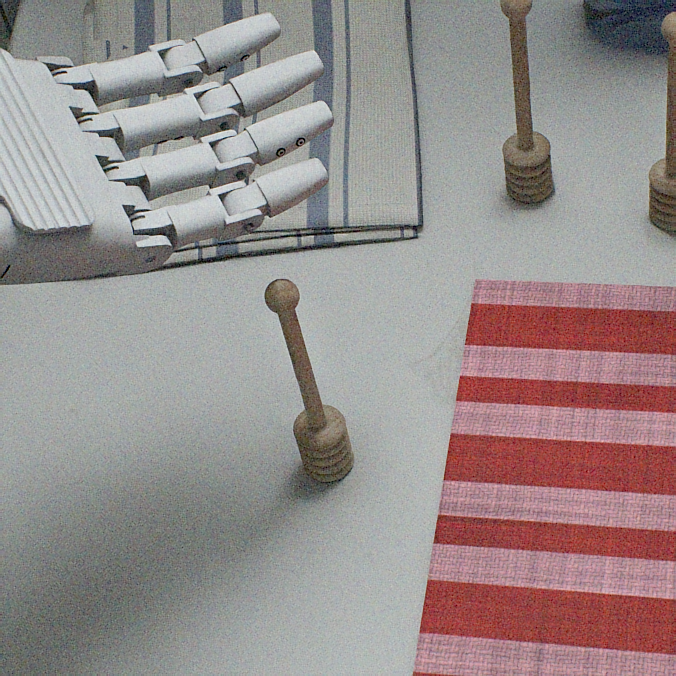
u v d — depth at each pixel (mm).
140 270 566
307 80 607
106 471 700
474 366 703
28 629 660
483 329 714
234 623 648
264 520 674
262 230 759
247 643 642
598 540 646
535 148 739
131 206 557
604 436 674
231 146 590
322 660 634
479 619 633
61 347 744
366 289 739
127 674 642
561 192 757
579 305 715
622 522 649
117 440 709
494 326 714
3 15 975
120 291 758
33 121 543
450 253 745
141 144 586
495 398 692
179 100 593
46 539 684
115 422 714
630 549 641
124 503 689
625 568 637
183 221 567
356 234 755
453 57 819
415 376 707
